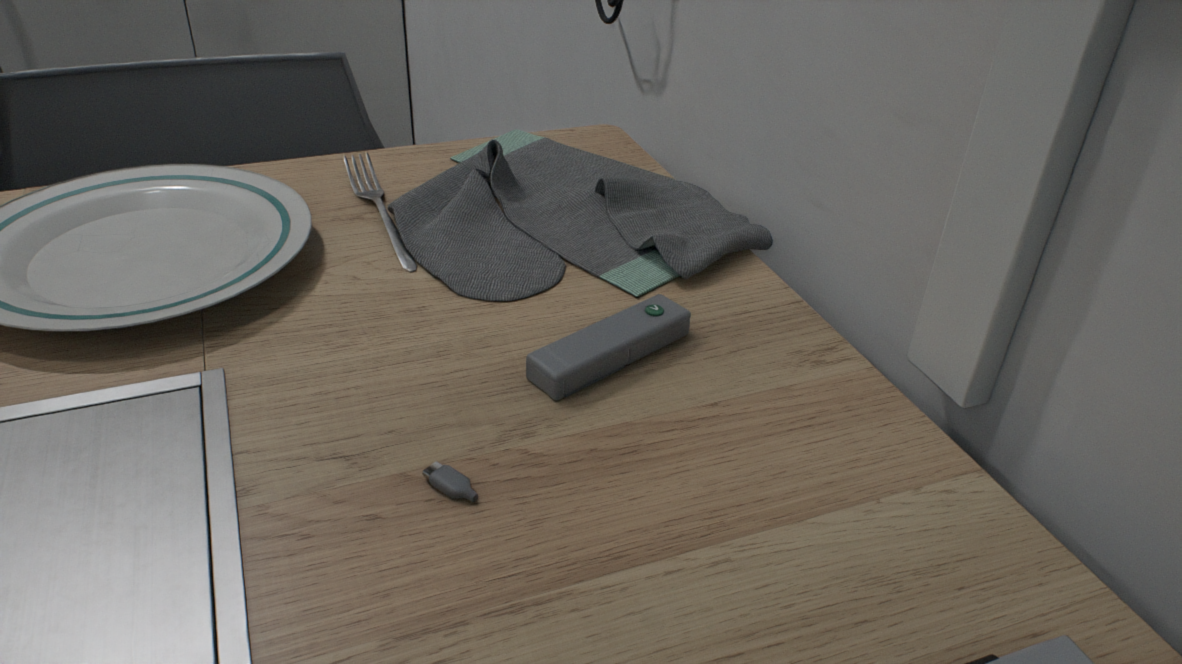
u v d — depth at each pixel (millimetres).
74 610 436
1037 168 495
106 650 419
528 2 1330
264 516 493
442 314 662
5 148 887
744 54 799
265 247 694
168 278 676
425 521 494
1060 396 537
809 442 558
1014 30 493
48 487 503
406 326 647
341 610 443
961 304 569
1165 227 456
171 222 748
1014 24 493
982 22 542
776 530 497
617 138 946
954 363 584
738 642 436
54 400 564
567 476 526
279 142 982
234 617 435
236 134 969
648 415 574
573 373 579
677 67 923
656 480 526
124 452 528
